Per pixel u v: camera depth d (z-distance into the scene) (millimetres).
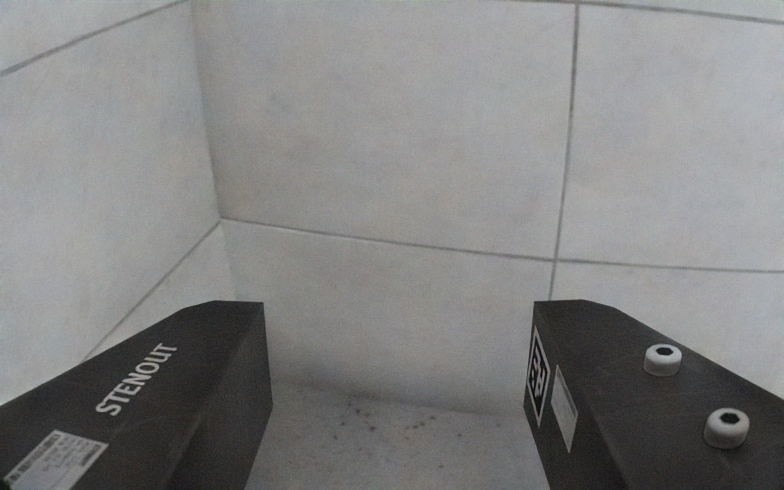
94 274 369
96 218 371
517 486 419
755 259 405
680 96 382
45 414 67
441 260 486
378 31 430
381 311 525
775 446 55
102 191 376
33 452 57
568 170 428
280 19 449
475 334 506
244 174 512
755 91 363
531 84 412
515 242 461
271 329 576
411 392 555
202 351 91
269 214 520
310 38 448
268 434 486
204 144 500
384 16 425
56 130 330
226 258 547
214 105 495
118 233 394
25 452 57
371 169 474
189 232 484
